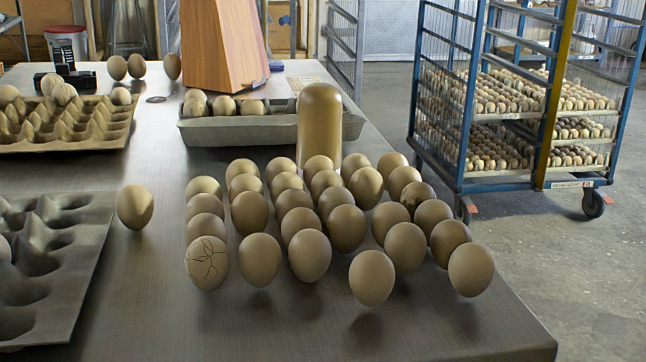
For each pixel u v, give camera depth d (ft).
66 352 1.674
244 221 2.174
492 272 1.880
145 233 2.314
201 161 3.012
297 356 1.687
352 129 3.135
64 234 2.148
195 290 1.971
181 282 2.011
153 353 1.681
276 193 2.358
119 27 17.095
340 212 2.100
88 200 2.429
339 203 2.230
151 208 2.284
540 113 8.115
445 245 2.006
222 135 3.000
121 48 15.662
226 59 4.064
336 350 1.716
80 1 16.631
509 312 1.909
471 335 1.797
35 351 1.674
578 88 9.045
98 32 16.665
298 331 1.790
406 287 2.023
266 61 4.530
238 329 1.790
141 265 2.102
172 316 1.839
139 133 3.371
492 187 8.366
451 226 2.018
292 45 9.307
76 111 3.373
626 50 8.167
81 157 3.014
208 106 3.417
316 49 18.413
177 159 3.027
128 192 2.237
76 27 15.811
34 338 1.604
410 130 10.058
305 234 1.929
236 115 3.455
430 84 9.234
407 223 2.017
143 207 2.248
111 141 3.014
